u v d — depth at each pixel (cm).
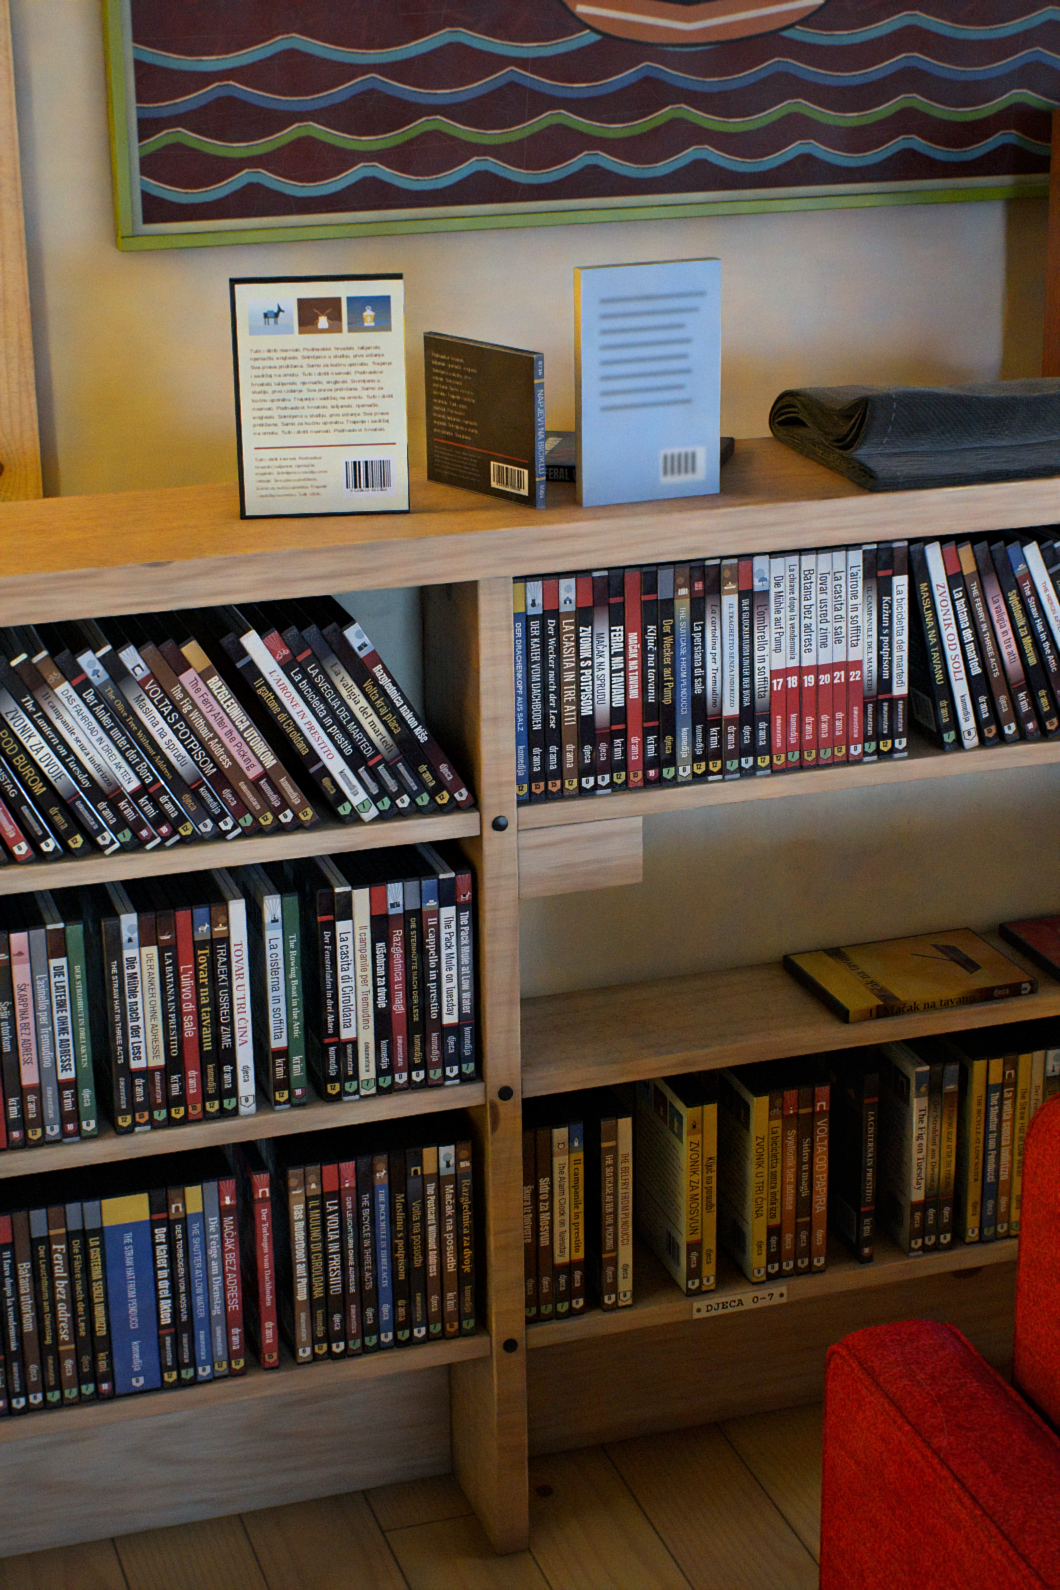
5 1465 248.6
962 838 261.8
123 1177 231.7
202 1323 235.1
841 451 233.7
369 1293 239.4
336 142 278.6
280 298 216.9
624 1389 266.8
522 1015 248.8
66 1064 224.0
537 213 286.4
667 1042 242.9
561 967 252.8
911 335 306.8
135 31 269.2
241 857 222.4
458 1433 259.7
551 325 293.6
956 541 235.6
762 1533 253.7
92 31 269.7
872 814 258.0
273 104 275.5
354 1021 230.8
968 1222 257.1
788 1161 248.8
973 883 263.8
